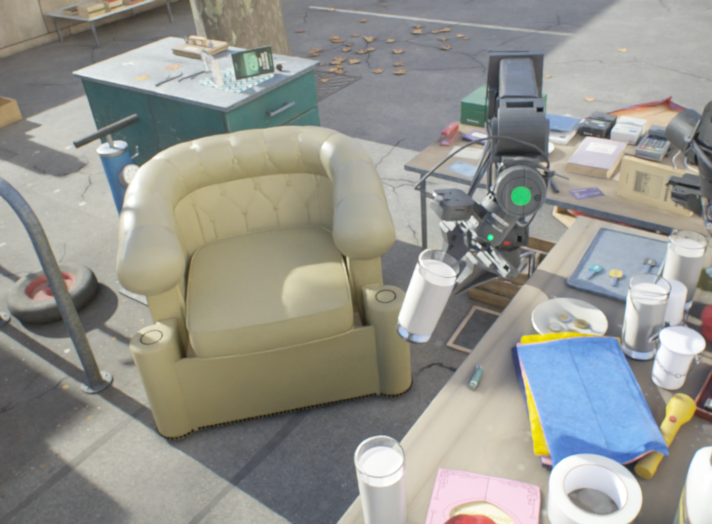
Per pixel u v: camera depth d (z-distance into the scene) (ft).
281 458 6.955
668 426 3.159
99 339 8.815
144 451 7.175
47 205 12.120
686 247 3.837
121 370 8.278
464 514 2.685
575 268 4.356
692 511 2.375
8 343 8.885
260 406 7.289
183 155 7.761
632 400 3.305
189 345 7.052
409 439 3.321
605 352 3.597
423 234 7.632
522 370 3.594
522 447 3.231
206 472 6.881
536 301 4.147
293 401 7.340
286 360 7.016
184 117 8.962
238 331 6.600
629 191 6.194
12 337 8.986
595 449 3.077
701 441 3.175
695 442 3.174
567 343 3.643
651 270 4.308
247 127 8.817
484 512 2.951
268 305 6.774
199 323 6.655
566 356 3.596
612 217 6.059
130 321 9.087
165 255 6.426
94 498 6.711
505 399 3.494
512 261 4.328
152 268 6.361
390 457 2.758
